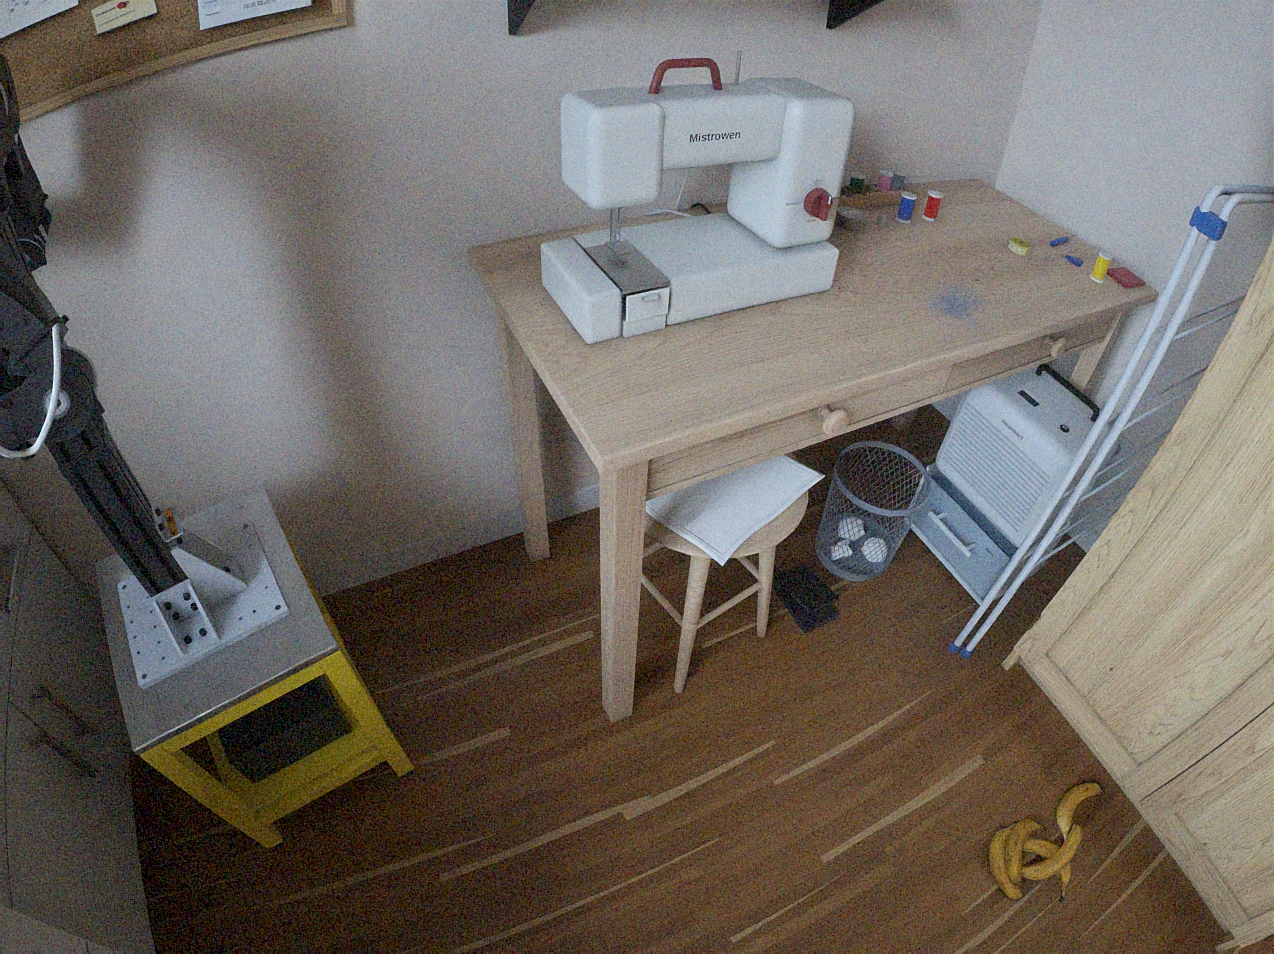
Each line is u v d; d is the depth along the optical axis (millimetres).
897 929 966
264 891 958
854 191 1211
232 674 777
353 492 1288
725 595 1474
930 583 1507
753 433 858
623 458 716
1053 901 971
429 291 1087
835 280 998
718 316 906
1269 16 716
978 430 1311
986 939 936
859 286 990
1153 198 1141
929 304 966
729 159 789
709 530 1016
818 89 805
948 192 1335
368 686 1275
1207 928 862
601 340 846
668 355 836
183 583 780
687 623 1167
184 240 831
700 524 1024
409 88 851
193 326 921
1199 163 1010
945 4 1100
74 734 861
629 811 1129
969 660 1358
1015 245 1131
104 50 597
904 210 1168
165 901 904
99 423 629
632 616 1007
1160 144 1076
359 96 825
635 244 900
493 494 1471
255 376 1030
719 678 1329
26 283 357
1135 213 1195
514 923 974
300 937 910
